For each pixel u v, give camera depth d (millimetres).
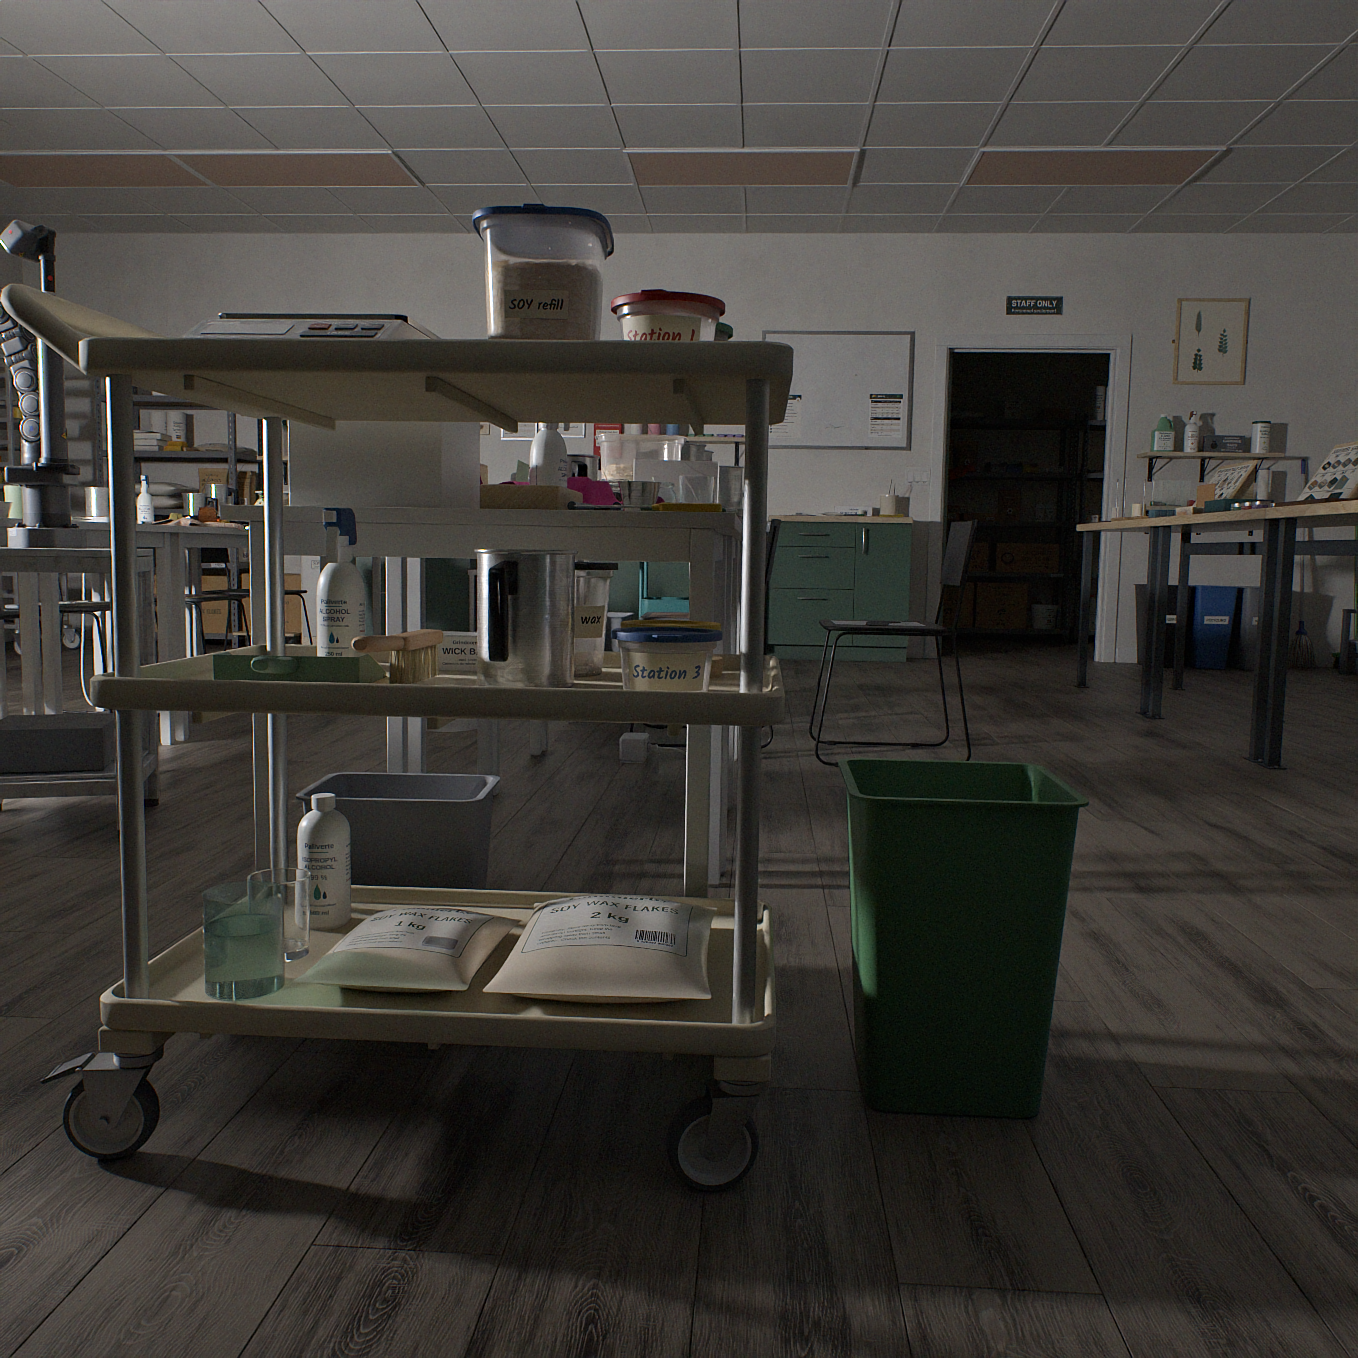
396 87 5451
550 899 1725
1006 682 6568
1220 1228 1237
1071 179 6569
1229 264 7667
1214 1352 1043
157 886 2401
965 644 9334
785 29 4777
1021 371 10035
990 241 7747
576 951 1374
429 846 1848
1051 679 6771
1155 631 5160
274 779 1698
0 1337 1036
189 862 2585
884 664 7518
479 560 1399
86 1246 1172
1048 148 6096
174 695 1256
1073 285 7741
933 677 6770
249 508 1745
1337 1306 1111
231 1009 1287
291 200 7271
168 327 8148
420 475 1749
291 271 8057
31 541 2768
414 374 1218
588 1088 1534
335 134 6089
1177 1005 1854
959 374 10070
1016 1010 1445
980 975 1441
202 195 7198
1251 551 5416
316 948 1540
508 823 3002
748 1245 1192
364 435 1752
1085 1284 1138
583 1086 1539
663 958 1367
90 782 2750
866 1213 1254
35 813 3023
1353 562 7798
